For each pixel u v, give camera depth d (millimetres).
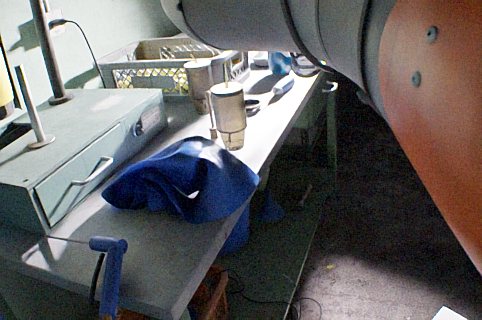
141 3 1454
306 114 1368
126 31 1392
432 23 133
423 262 1590
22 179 623
